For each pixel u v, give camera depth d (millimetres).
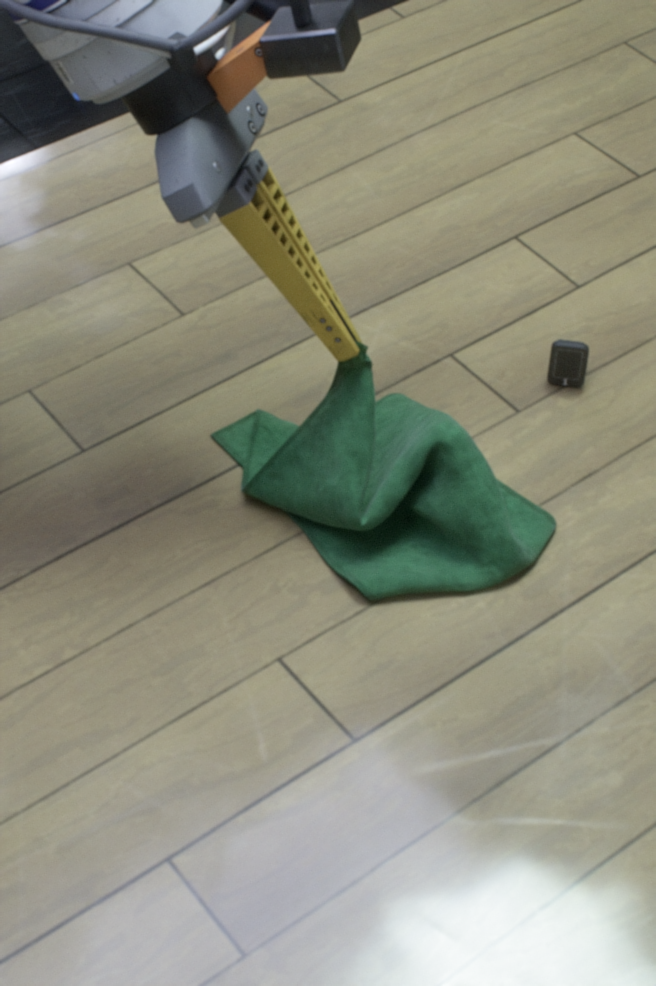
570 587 1008
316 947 845
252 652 971
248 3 831
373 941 848
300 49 858
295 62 863
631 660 971
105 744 927
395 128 1324
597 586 1008
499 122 1331
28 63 2874
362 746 928
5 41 2919
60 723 936
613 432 1097
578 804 905
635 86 1368
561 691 955
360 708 945
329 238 1229
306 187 1270
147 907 859
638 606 998
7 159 2687
